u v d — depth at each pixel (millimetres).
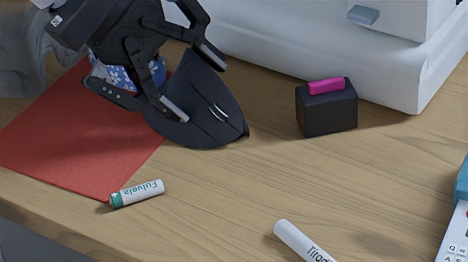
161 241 901
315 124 1010
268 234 907
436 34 1037
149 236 906
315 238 903
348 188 957
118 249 894
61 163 988
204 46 1003
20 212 945
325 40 1045
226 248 893
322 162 988
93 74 954
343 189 956
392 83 1025
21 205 941
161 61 1057
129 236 906
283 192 953
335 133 1025
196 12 999
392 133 1024
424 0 988
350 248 892
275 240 901
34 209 936
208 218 925
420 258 881
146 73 967
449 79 1099
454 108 1056
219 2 1100
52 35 876
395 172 975
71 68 1120
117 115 1050
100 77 957
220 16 1101
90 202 943
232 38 1108
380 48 1022
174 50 1150
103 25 931
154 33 978
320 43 1048
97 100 1071
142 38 971
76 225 918
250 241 900
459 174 911
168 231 911
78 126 1035
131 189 937
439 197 945
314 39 1051
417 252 887
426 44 1023
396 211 930
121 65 965
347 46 1035
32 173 976
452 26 1051
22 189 959
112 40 957
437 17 1016
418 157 993
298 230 892
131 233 909
